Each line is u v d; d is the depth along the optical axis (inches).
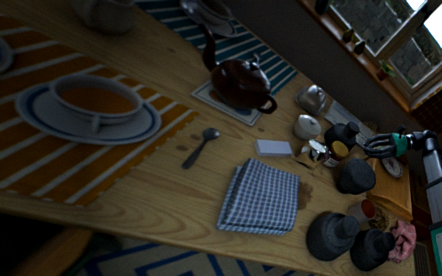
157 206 14.41
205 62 20.62
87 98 13.26
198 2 23.78
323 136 32.56
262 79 21.65
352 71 52.15
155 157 15.65
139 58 18.16
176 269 31.95
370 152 26.06
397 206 34.96
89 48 15.87
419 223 81.15
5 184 10.53
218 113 21.20
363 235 25.19
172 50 20.80
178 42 21.73
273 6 41.71
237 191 16.42
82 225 11.85
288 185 20.69
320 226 20.95
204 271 34.23
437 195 21.16
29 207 10.77
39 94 12.49
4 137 11.17
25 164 11.25
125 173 13.95
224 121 21.28
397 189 41.90
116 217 12.79
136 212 13.53
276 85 29.94
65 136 12.39
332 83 54.33
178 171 16.29
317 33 45.56
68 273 21.99
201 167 17.67
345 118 40.20
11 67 12.52
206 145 18.81
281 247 19.38
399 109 61.09
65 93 12.63
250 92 20.81
